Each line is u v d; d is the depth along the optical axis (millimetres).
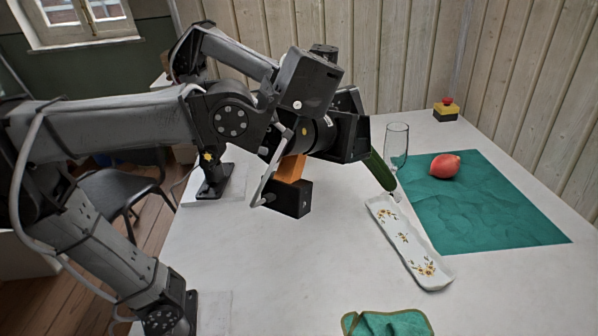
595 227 721
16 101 339
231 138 349
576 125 741
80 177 1881
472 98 1151
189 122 333
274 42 1134
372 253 720
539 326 553
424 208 826
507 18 928
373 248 732
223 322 595
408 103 1298
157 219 2274
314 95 351
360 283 658
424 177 935
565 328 547
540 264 656
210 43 713
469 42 1131
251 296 657
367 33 1136
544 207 789
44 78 2784
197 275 715
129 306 467
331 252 734
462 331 559
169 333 508
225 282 692
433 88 1268
